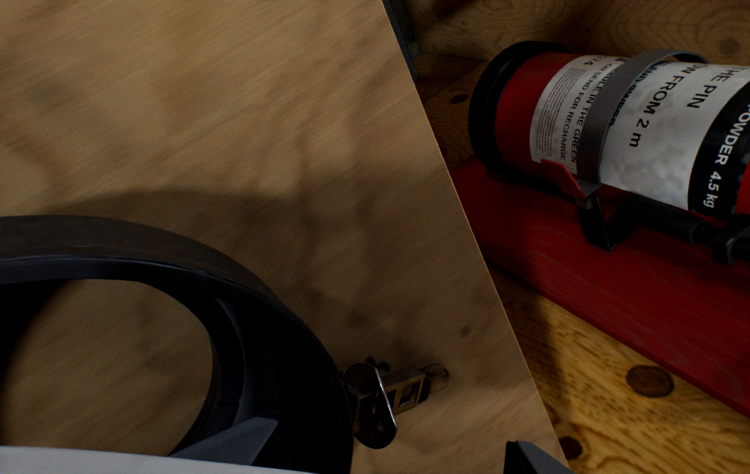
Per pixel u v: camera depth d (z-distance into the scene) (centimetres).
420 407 19.3
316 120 13.7
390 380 16.5
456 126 86.5
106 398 13.5
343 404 11.1
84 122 11.3
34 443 13.1
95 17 10.8
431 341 18.4
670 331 43.9
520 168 59.9
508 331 20.2
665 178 43.2
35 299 12.0
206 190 12.9
